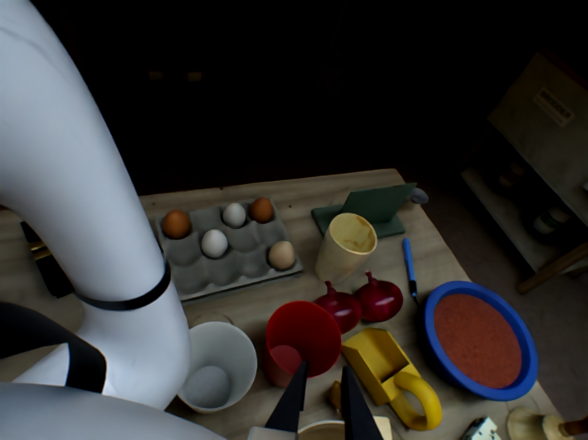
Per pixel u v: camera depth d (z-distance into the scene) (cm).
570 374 163.9
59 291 50.2
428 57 228.3
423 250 73.4
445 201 214.9
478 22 252.0
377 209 68.5
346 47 254.5
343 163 214.0
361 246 60.8
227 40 221.5
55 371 21.3
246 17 214.3
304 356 53.9
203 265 57.1
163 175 177.6
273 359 42.4
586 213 150.2
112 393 21.4
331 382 53.7
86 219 15.6
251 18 215.8
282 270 61.7
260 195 72.1
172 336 22.2
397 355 54.5
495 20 240.8
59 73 13.0
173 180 177.2
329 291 55.8
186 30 208.6
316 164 208.0
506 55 237.5
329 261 57.9
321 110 240.7
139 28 199.3
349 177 81.3
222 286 56.3
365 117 247.7
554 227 184.7
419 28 255.7
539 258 181.1
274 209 67.7
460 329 56.1
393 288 57.6
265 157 201.7
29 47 12.0
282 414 19.7
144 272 18.7
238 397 39.2
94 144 14.5
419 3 246.3
